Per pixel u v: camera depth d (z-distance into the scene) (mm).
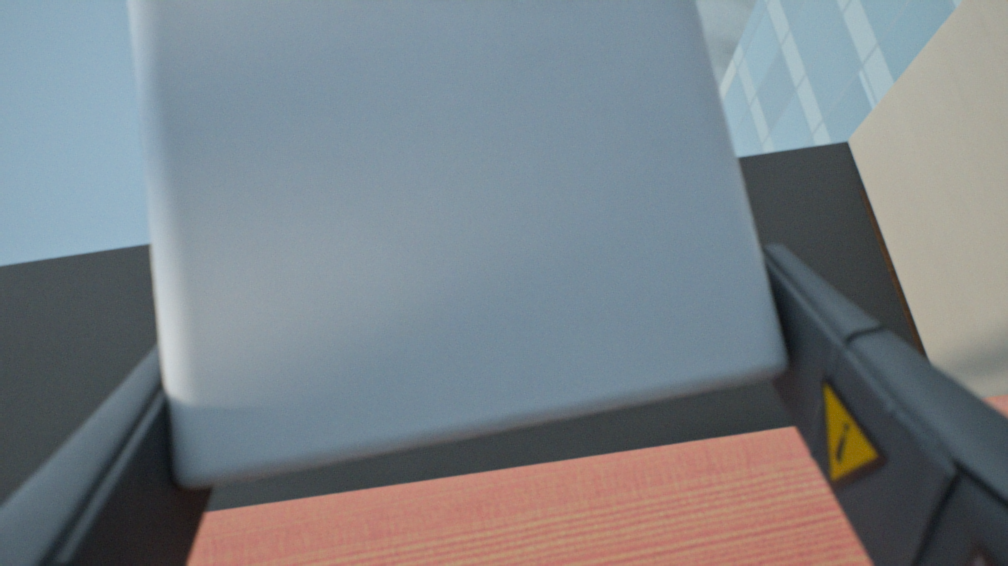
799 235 1245
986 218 969
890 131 1164
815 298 87
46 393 1197
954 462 62
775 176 1289
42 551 60
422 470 1127
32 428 1177
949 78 1002
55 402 1191
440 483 253
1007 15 877
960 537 61
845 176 1283
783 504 246
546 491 251
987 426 64
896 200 1176
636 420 1141
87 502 66
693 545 243
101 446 71
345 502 252
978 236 990
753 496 247
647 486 250
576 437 1136
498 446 1135
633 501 249
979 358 1026
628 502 249
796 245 1239
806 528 243
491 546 245
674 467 252
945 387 70
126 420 75
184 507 82
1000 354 981
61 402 1191
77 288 1265
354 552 246
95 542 64
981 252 989
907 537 68
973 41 943
